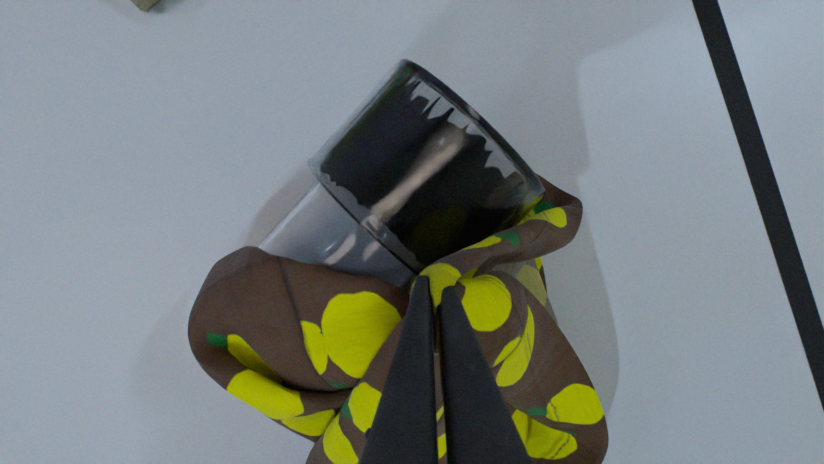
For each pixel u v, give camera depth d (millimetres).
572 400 243
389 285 205
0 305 266
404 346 125
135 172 272
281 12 279
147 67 274
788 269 287
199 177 273
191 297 271
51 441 264
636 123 286
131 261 270
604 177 284
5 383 264
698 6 291
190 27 276
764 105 291
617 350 281
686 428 281
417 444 99
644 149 286
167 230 271
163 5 276
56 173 270
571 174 283
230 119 275
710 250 286
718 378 283
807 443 284
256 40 278
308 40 279
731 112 289
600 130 285
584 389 242
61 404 265
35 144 270
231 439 269
